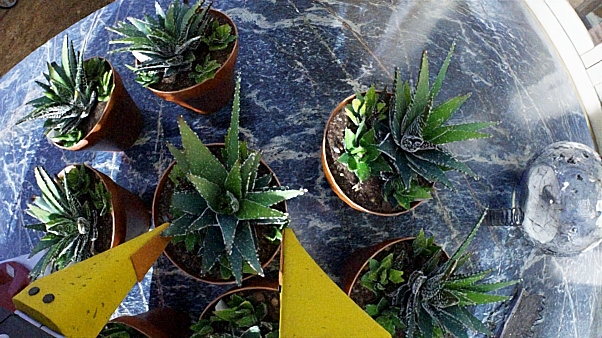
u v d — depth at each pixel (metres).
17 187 0.198
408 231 0.228
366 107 0.153
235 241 0.108
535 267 0.228
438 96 0.261
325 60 0.257
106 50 0.245
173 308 0.197
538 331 0.208
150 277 0.201
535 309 0.212
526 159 0.259
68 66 0.111
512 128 0.266
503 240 0.233
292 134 0.238
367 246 0.211
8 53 1.167
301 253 0.093
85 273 0.059
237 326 0.125
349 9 0.278
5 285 0.140
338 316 0.055
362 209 0.149
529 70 0.300
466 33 0.294
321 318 0.055
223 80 0.177
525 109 0.277
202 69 0.155
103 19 0.256
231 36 0.167
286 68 0.252
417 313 0.112
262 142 0.234
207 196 0.106
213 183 0.111
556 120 0.285
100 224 0.137
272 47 0.256
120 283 0.069
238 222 0.121
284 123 0.240
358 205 0.149
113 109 0.159
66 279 0.052
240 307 0.127
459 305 0.112
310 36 0.263
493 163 0.251
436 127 0.130
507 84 0.282
